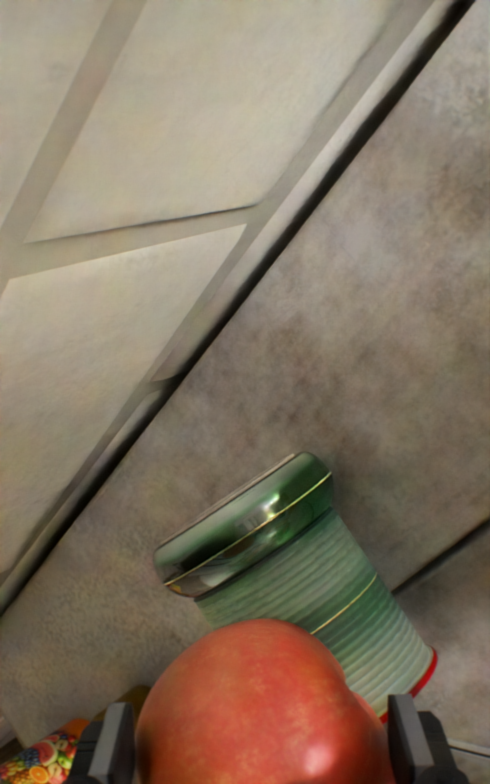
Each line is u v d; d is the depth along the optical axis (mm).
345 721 255
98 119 257
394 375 398
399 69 364
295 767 243
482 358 369
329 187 419
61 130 253
